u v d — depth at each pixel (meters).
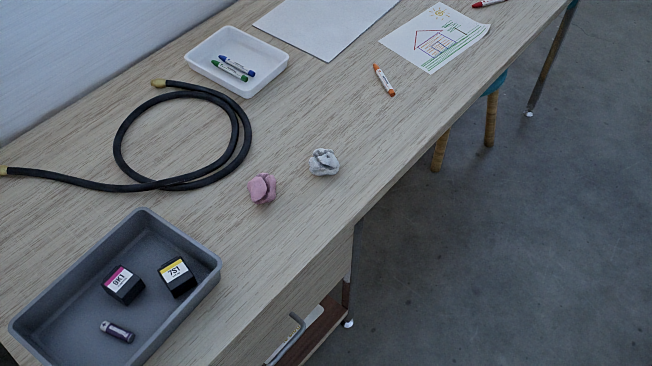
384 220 1.516
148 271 0.813
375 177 0.926
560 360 1.276
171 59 1.112
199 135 0.984
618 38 2.011
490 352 1.287
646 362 1.273
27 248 0.839
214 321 0.767
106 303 0.781
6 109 0.956
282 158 0.951
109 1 1.002
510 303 1.364
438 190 1.580
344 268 1.037
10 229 0.861
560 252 1.454
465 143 1.692
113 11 1.020
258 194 0.857
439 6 1.224
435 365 1.269
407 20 1.193
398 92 1.053
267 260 0.827
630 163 1.643
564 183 1.596
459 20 1.193
